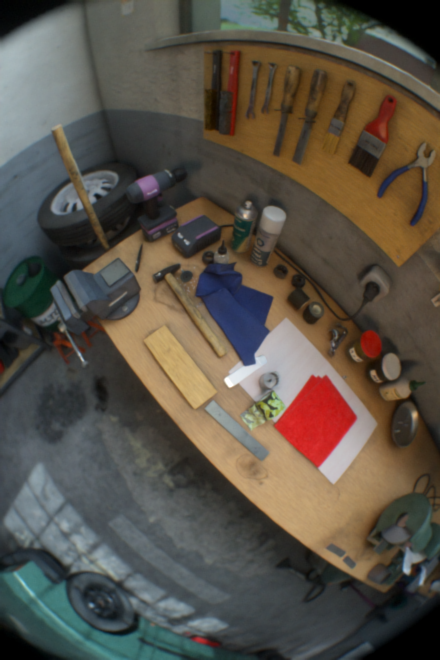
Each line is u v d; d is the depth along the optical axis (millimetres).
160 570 924
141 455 1258
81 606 384
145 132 683
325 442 471
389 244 335
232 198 684
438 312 308
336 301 625
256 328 570
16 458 1166
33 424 1282
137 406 1366
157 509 1128
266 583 851
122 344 569
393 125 137
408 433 455
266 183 526
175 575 908
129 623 427
